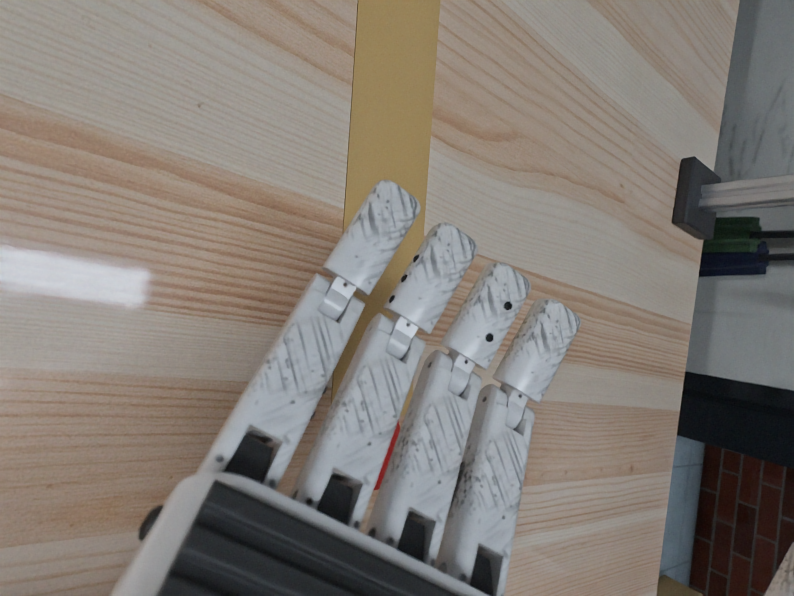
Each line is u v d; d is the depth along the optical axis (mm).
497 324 127
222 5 178
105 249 160
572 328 134
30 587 153
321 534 78
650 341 396
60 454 156
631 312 375
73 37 152
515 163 282
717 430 939
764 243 645
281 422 96
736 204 390
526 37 282
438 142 245
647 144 375
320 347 107
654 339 400
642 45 361
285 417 97
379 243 117
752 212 770
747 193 386
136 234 165
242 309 188
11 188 145
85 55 154
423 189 240
